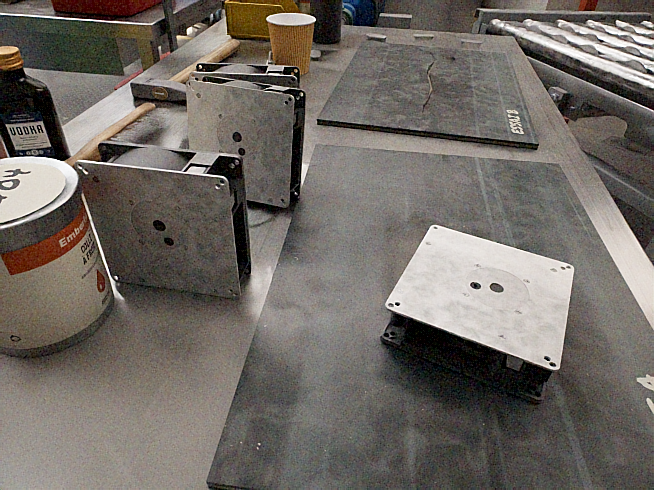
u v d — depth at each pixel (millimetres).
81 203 349
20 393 334
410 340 357
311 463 290
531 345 320
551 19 1908
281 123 479
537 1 3306
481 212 519
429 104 771
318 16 1041
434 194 546
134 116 650
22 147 554
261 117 483
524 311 346
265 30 1074
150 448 304
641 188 1405
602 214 538
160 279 417
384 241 472
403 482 282
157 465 295
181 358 362
